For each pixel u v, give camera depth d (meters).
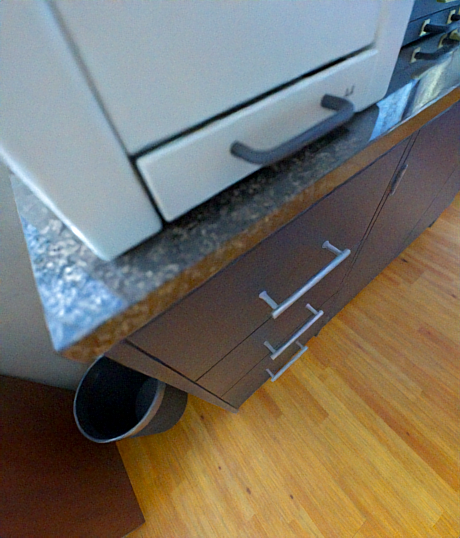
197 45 0.127
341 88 0.206
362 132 0.239
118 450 0.845
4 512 0.400
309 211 0.257
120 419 0.799
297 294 0.305
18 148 0.104
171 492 0.762
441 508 0.658
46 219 0.217
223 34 0.131
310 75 0.266
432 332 0.952
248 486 0.748
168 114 0.138
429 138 0.365
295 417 0.841
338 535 0.658
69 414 0.743
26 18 0.083
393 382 0.867
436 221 1.284
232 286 0.249
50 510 0.488
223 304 0.262
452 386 0.836
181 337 0.246
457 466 0.709
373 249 0.621
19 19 0.082
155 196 0.157
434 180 0.582
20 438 0.542
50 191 0.122
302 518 0.690
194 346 0.280
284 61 0.165
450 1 0.352
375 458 0.750
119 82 0.115
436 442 0.752
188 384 0.348
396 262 1.165
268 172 0.218
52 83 0.099
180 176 0.159
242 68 0.149
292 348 0.775
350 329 1.000
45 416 0.653
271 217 0.194
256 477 0.759
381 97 0.263
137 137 0.135
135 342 0.200
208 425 0.859
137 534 0.710
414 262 1.152
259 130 0.177
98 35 0.101
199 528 0.704
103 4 0.096
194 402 0.909
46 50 0.092
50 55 0.093
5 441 0.504
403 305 1.033
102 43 0.103
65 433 0.678
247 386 0.672
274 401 0.878
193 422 0.871
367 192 0.335
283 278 0.331
